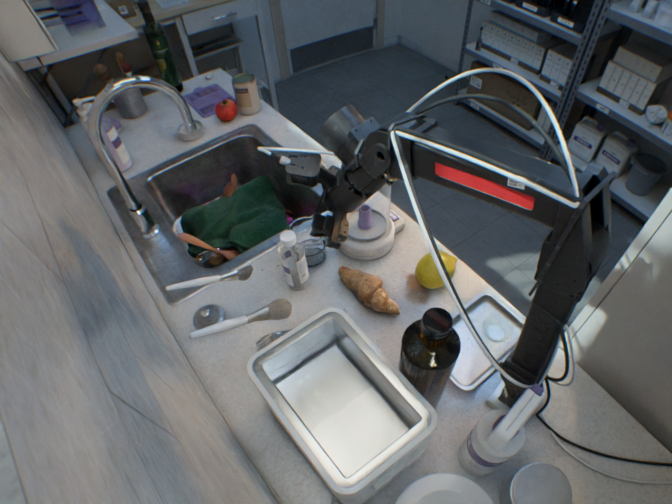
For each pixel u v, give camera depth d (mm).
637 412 756
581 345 793
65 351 188
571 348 501
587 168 386
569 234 378
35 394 134
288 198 1192
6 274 171
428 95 474
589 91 2112
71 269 296
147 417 260
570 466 686
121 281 535
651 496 656
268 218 1102
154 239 937
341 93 2952
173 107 1260
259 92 2595
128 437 201
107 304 356
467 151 386
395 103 2888
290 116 2770
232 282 876
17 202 254
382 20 3192
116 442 181
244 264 899
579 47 1952
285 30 2762
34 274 207
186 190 1167
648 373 683
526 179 390
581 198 344
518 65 2406
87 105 919
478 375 771
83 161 1107
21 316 161
